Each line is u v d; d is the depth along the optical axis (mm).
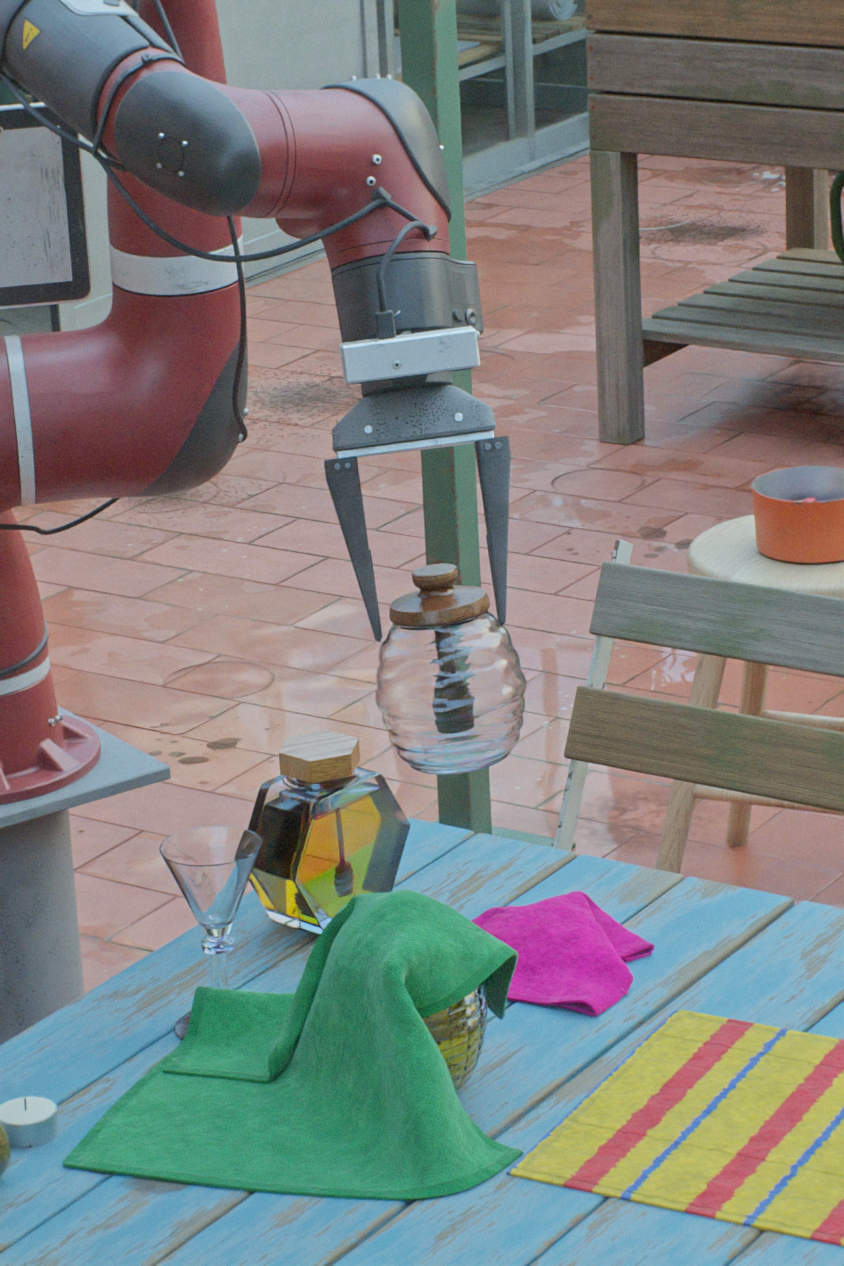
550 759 4772
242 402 2872
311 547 5678
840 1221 2075
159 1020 2380
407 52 4117
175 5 2716
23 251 2885
